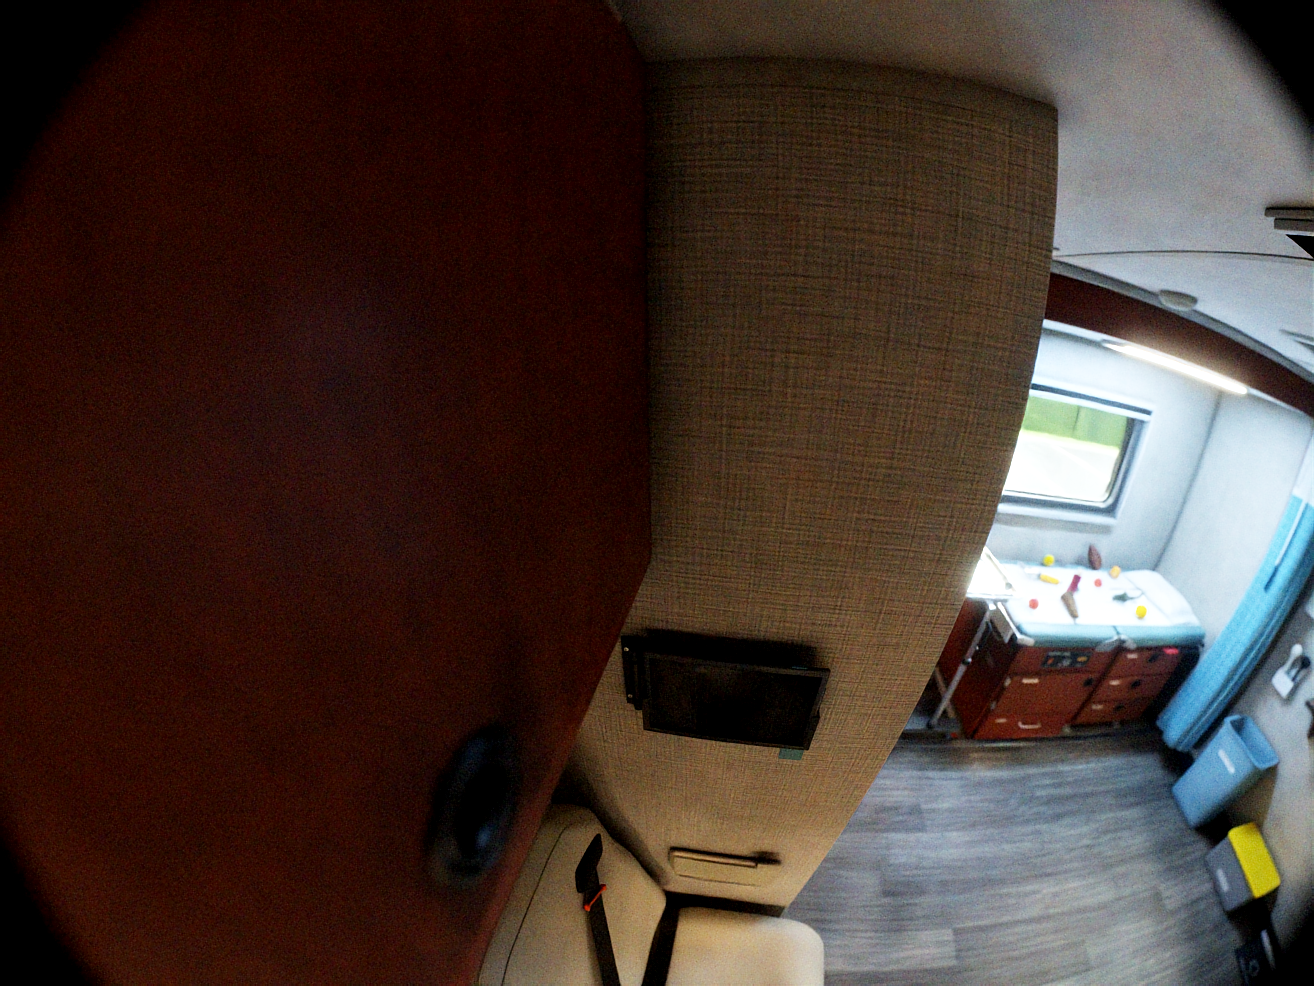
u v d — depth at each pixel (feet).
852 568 1.549
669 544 1.649
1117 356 4.917
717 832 2.688
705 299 1.232
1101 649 4.849
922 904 4.036
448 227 0.319
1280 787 2.211
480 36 0.266
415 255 0.291
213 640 0.165
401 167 0.247
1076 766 5.311
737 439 1.416
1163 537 5.910
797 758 1.941
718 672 1.733
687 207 1.113
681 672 1.773
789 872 2.897
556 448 0.613
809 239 1.094
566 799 2.845
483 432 0.431
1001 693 5.687
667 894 3.609
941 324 1.119
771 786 2.289
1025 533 6.636
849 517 1.462
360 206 0.224
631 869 2.569
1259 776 2.629
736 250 1.149
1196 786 3.670
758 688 1.739
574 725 0.954
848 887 4.433
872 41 0.694
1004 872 4.130
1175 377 4.680
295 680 0.222
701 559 1.652
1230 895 2.001
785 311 1.204
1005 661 5.632
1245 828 2.470
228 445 0.172
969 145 0.854
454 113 0.279
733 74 0.895
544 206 0.472
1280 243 0.575
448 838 0.367
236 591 0.182
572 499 0.691
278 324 0.190
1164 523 5.794
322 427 0.238
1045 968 2.758
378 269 0.258
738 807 2.465
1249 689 3.494
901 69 0.789
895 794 5.599
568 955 1.730
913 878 4.386
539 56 0.366
